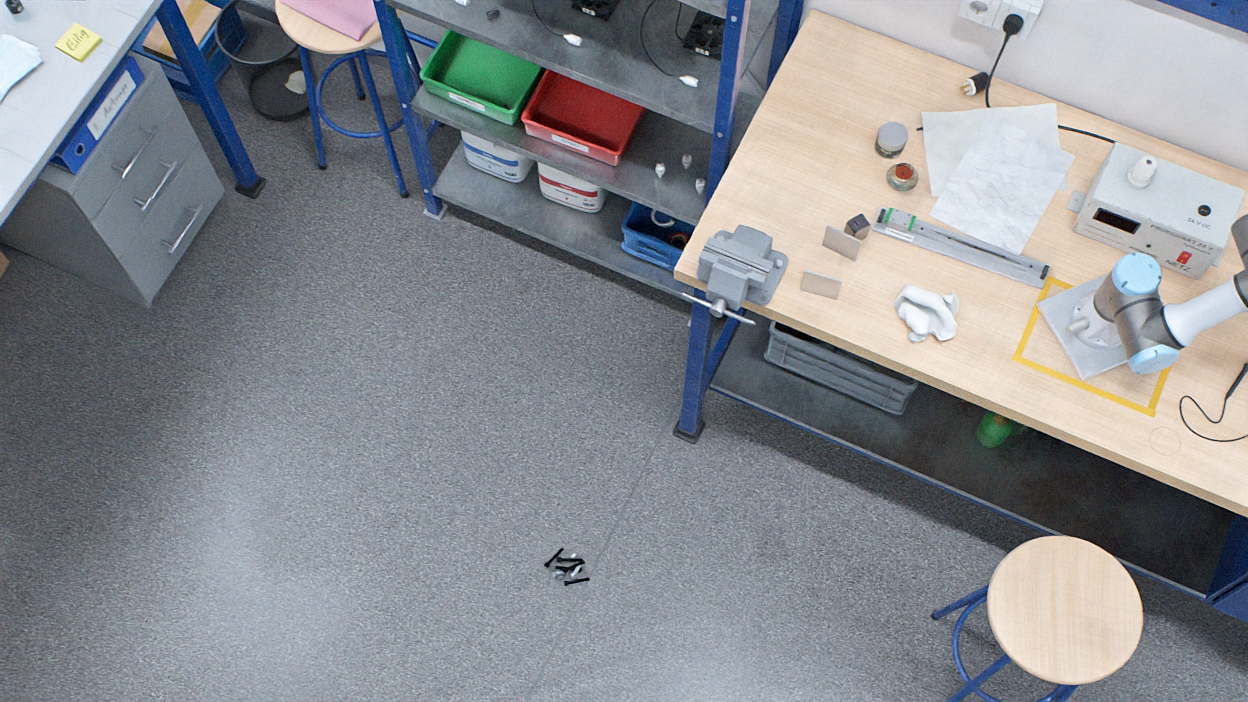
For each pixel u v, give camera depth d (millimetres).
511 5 2862
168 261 3594
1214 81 2563
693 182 3152
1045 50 2688
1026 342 2604
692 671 3288
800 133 2770
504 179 3593
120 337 3611
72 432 3519
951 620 3325
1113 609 2693
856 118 2781
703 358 3030
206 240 3710
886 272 2659
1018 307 2630
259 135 3824
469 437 3503
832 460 3472
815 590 3354
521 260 3679
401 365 3575
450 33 3240
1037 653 2664
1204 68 2546
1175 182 2571
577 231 3547
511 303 3634
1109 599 2701
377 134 3530
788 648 3305
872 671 3284
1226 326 2612
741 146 2761
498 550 3398
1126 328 2410
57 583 3380
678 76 2797
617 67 2806
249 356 3589
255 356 3588
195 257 3692
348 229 3717
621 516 3426
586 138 3192
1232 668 3278
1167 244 2588
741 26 2435
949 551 3385
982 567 3370
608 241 3536
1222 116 2632
